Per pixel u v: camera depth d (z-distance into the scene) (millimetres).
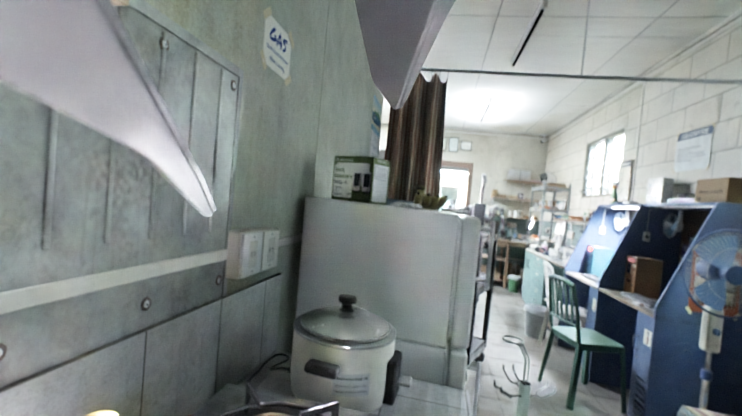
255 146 855
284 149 1013
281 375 916
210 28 657
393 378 777
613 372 3152
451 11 3117
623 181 4078
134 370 542
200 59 630
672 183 3148
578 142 5621
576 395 2911
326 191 1424
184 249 635
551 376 3214
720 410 2281
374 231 1076
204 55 639
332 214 1100
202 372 710
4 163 364
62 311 433
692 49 3159
